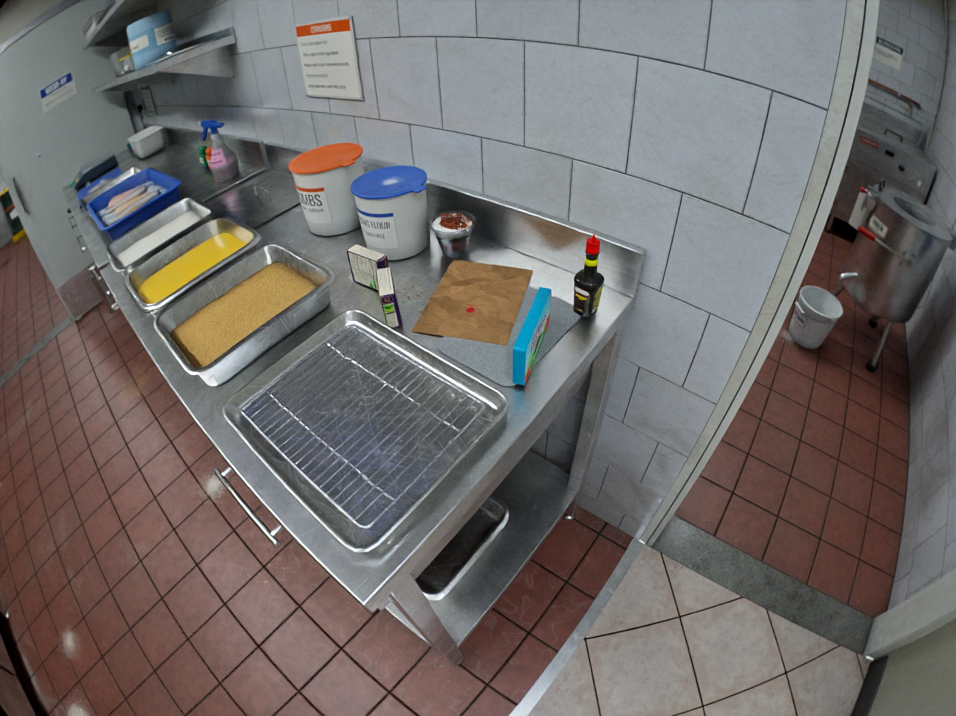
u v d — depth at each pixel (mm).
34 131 1538
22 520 1304
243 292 844
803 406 1731
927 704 496
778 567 1262
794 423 1672
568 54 631
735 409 848
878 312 1680
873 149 2185
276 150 1308
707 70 519
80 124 1816
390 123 969
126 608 1149
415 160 998
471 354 738
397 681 1096
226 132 1510
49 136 1656
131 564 1276
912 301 1553
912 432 1536
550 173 805
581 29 589
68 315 2414
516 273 891
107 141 2044
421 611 642
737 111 530
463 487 577
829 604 1129
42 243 1921
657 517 1252
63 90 1582
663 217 717
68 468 1546
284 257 895
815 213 560
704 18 470
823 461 1530
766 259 637
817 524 1348
